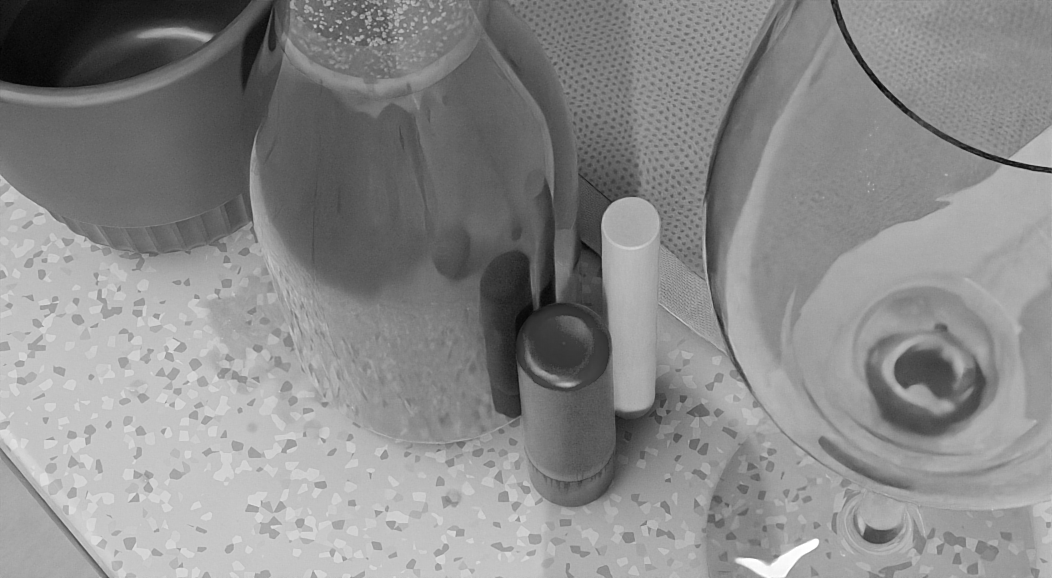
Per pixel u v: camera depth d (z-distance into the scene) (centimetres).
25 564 140.9
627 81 52.0
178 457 48.4
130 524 47.7
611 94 51.8
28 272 50.5
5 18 49.3
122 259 50.6
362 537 47.5
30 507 142.6
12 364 49.4
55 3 50.5
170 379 49.2
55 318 49.9
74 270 50.5
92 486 48.1
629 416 48.3
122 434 48.7
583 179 51.1
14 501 142.8
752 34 52.5
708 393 48.9
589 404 42.8
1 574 140.6
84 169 44.2
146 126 42.8
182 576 47.2
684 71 52.1
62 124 42.1
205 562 47.3
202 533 47.6
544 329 42.2
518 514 47.7
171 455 48.4
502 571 47.2
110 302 50.1
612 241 40.9
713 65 52.1
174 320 49.9
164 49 52.2
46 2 50.2
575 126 51.5
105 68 52.0
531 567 47.2
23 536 141.8
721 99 51.7
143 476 48.2
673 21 52.7
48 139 42.9
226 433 48.6
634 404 47.7
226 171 46.2
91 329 49.8
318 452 48.4
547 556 47.3
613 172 50.9
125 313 50.0
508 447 48.4
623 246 40.8
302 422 48.7
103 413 48.9
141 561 47.4
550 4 52.9
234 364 49.4
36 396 49.1
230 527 47.7
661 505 47.8
